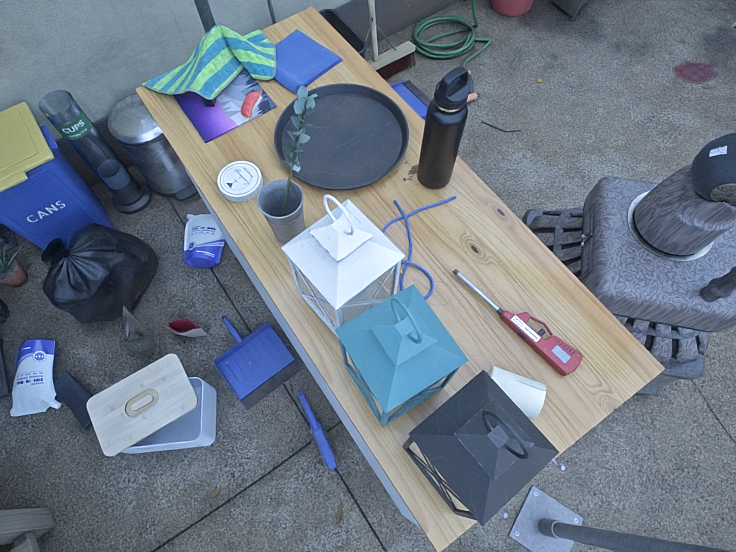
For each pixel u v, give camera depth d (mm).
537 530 1497
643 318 1205
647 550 926
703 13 2458
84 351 1781
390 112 1076
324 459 1550
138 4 1639
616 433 1617
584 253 1254
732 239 1167
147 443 1637
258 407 1681
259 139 1059
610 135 2144
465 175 1006
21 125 1559
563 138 2143
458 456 568
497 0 2443
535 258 921
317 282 691
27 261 1946
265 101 1099
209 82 1039
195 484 1581
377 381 623
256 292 1865
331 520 1527
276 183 867
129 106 1766
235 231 962
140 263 1737
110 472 1603
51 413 1689
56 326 1825
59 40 1583
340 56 1160
